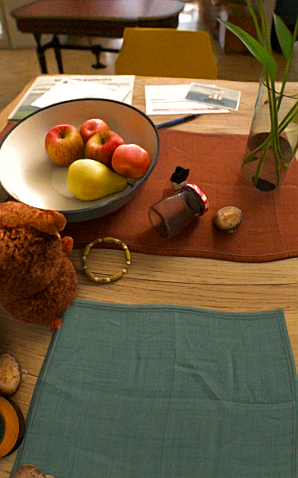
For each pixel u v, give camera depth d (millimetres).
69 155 484
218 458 156
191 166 519
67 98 728
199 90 759
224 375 230
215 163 523
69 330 279
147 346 264
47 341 266
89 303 309
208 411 199
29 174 477
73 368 241
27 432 175
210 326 280
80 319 291
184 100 718
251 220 409
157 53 1101
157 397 215
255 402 200
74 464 153
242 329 273
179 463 156
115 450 168
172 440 176
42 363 243
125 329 282
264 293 309
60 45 1936
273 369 227
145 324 287
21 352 251
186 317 292
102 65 1935
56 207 420
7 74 2622
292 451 148
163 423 191
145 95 745
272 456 149
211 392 216
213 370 236
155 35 1072
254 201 441
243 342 260
